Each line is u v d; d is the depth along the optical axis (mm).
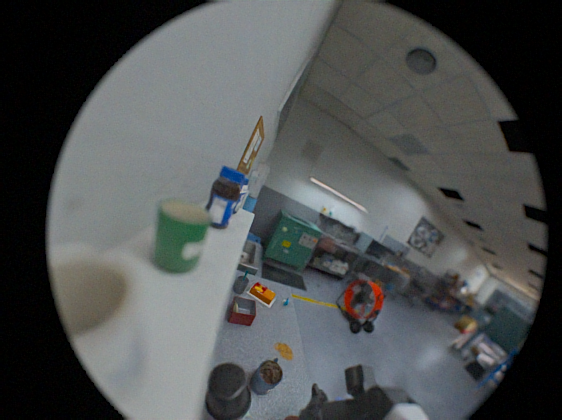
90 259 72
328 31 1072
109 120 102
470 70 704
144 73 108
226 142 503
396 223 4026
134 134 146
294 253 3107
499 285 6031
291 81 1068
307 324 2009
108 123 103
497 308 5721
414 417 150
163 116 180
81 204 109
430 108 1398
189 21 105
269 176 3084
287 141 2889
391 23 730
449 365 2264
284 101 1190
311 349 1651
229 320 583
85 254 69
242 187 522
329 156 3122
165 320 146
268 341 597
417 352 2356
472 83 794
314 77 1918
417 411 164
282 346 603
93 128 89
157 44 96
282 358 551
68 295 63
